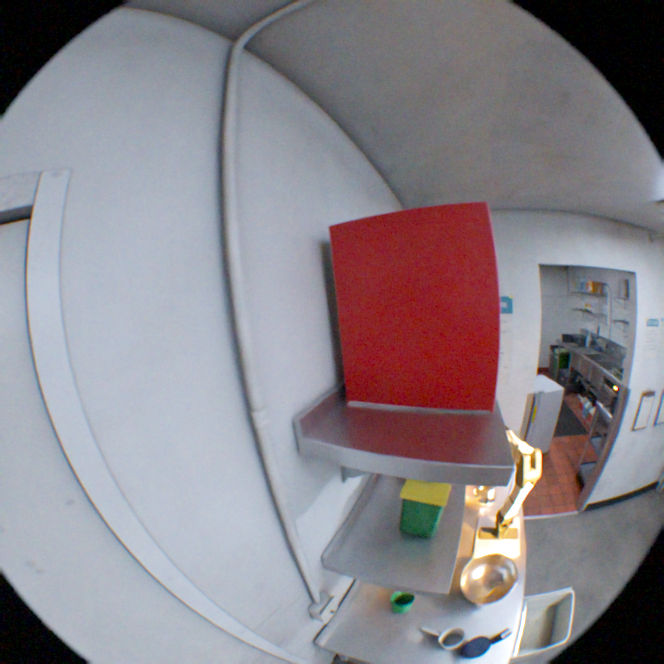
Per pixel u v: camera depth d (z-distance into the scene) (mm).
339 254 365
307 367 357
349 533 471
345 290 374
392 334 351
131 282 145
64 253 93
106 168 104
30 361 79
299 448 328
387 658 260
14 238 53
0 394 51
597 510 684
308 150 355
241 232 243
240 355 237
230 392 235
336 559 398
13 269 59
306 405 355
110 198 116
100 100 64
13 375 64
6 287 56
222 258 224
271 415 288
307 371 357
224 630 167
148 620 88
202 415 204
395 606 452
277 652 221
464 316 290
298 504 331
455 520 429
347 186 500
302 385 346
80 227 100
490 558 508
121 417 137
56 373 92
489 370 283
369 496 590
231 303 237
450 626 318
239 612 189
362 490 583
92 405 117
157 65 89
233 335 240
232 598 189
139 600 96
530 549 875
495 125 351
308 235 359
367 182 637
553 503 1149
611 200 362
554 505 1121
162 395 171
